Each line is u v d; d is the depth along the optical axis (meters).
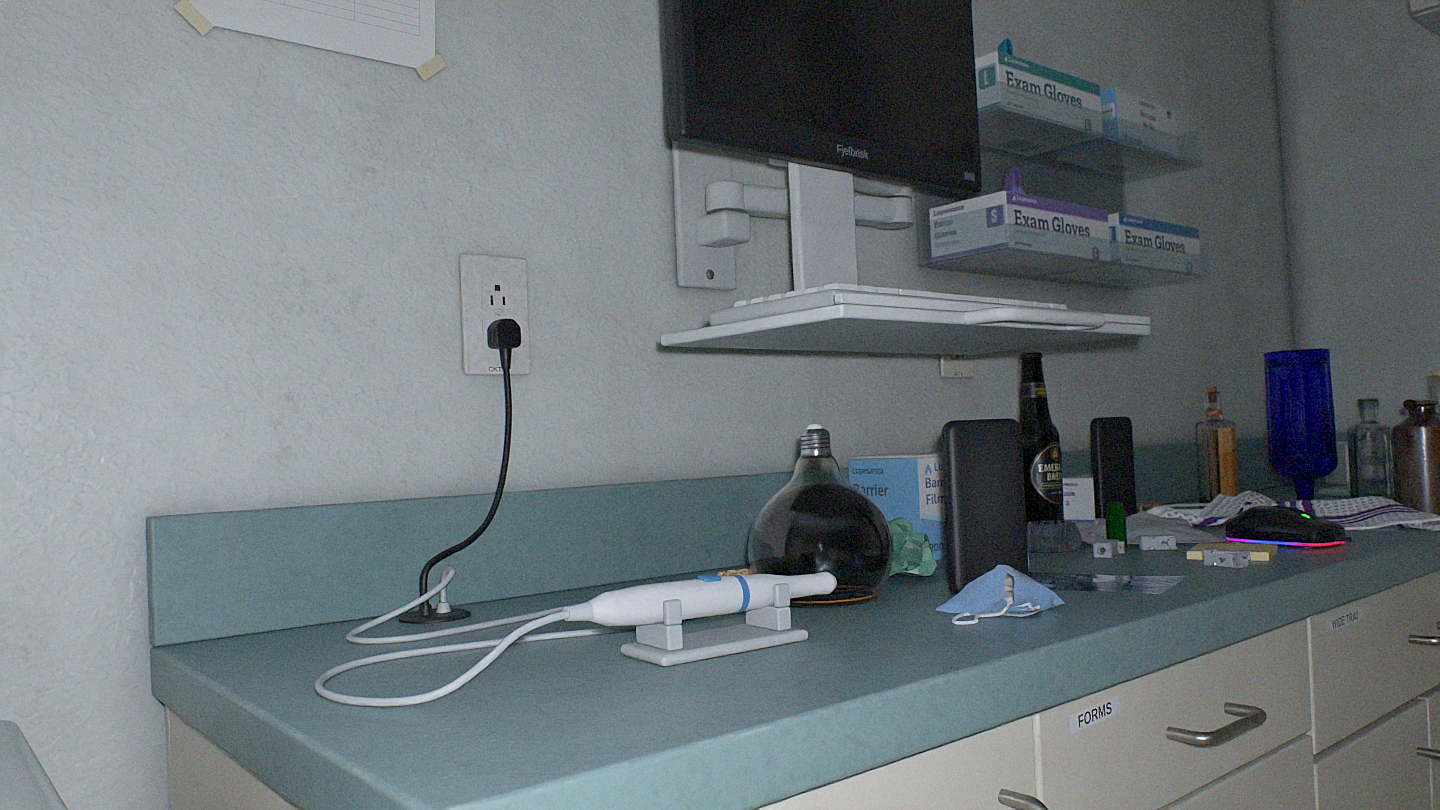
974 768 0.656
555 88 1.082
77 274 0.801
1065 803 0.716
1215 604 0.820
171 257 0.844
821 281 1.029
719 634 0.726
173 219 0.846
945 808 0.637
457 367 0.998
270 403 0.888
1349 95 2.102
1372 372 2.078
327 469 0.915
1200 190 1.961
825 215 1.037
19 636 0.764
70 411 0.793
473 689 0.625
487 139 1.030
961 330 0.873
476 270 1.010
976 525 0.886
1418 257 2.012
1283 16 2.199
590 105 1.109
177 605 0.815
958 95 1.124
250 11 0.890
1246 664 0.895
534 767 0.467
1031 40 1.634
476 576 0.977
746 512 1.188
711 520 1.156
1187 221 1.922
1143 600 0.831
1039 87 1.399
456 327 0.999
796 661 0.666
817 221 1.030
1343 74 2.110
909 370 1.407
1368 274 2.081
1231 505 1.510
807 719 0.539
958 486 0.883
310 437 0.907
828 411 1.307
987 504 0.891
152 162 0.839
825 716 0.547
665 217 1.163
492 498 0.992
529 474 1.040
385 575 0.922
